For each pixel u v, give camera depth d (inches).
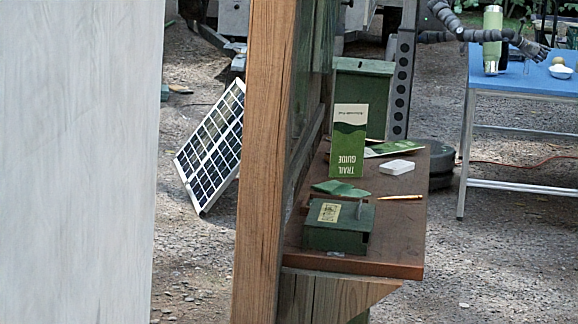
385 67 183.32
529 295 229.50
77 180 66.29
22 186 57.25
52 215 61.67
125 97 74.93
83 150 66.74
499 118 368.56
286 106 115.88
